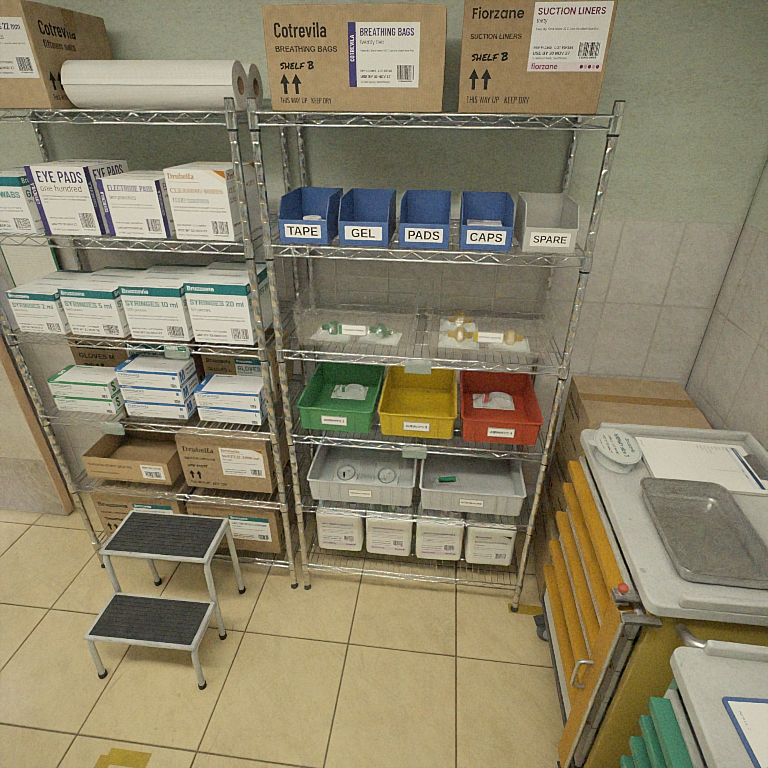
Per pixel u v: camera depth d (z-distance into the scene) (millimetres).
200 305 1539
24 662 1847
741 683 858
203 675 1810
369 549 2085
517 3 1103
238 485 1941
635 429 1493
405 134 1622
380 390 1934
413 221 1558
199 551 1757
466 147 1621
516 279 1816
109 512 2090
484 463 2108
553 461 2080
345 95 1230
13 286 2079
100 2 1539
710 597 974
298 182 1737
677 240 1686
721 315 1734
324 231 1378
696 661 891
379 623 1996
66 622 1989
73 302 1589
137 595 1843
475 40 1146
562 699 1567
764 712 812
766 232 1520
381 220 1568
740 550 1112
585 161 1600
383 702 1733
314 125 1228
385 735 1643
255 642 1922
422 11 1132
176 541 1796
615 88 1494
